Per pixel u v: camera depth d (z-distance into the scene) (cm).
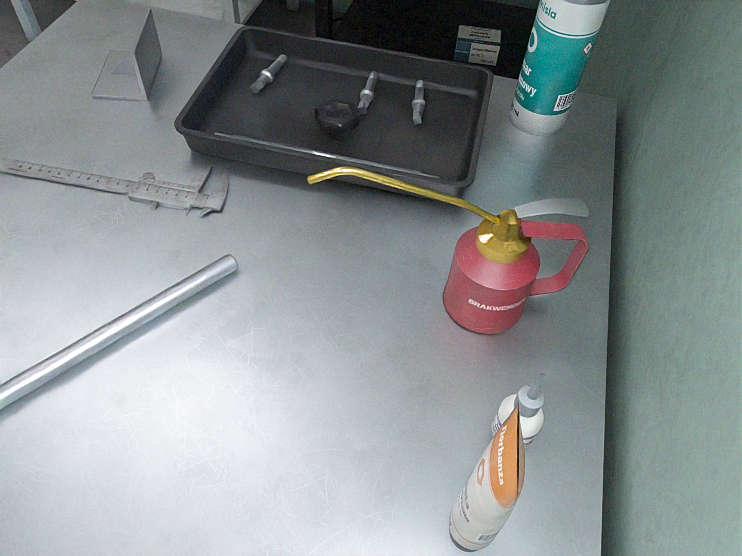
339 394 48.7
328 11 188.9
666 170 51.9
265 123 68.1
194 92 65.8
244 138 64.4
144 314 50.7
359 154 65.8
